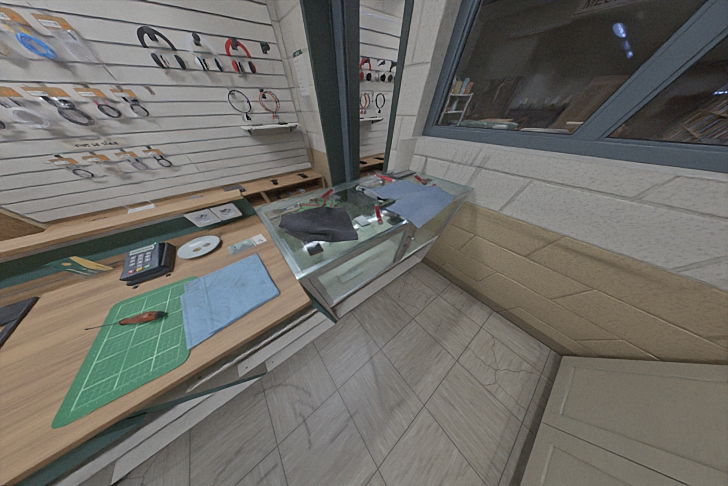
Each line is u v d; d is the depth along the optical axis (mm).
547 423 676
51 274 457
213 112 1321
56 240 389
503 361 904
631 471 451
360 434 712
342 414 758
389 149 1053
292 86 1507
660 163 455
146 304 380
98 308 377
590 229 571
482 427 722
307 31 1044
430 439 698
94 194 1253
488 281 1026
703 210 406
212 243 545
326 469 645
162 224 527
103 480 572
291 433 717
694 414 460
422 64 685
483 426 724
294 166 2017
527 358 913
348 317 1103
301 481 625
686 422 459
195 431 725
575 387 720
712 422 432
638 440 490
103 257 498
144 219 457
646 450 462
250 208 663
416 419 743
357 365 900
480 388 820
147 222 492
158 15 941
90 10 836
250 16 1118
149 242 540
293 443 696
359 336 1012
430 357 923
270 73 1357
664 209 445
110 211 1377
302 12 994
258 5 1107
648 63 404
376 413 759
